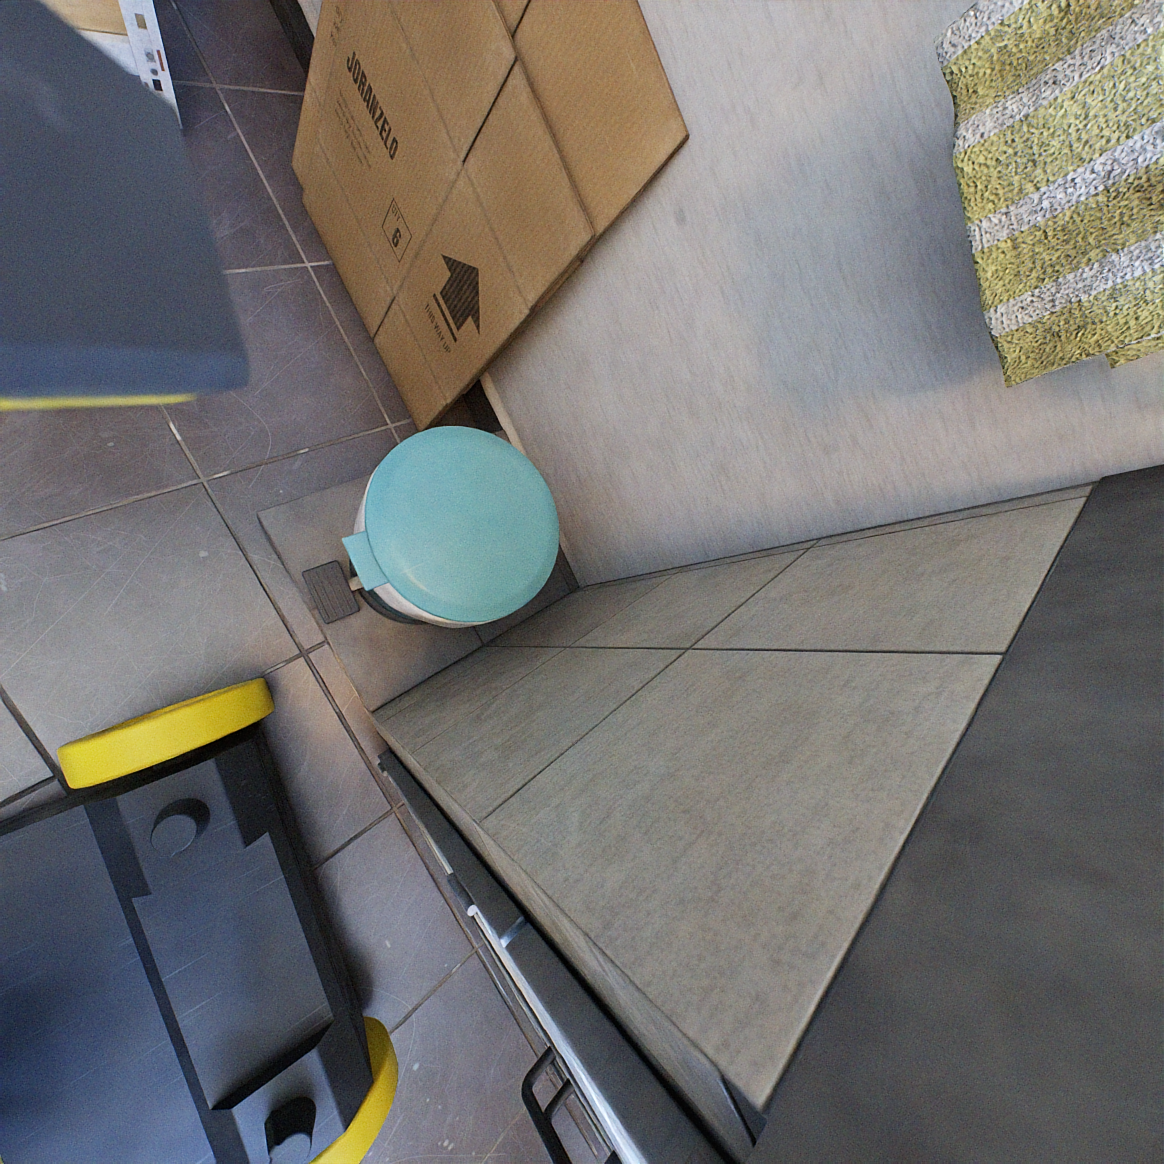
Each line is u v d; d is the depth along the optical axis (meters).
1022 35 0.229
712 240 0.449
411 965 0.771
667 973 0.142
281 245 0.796
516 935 0.256
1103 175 0.228
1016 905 0.118
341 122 0.677
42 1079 0.448
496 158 0.538
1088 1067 0.089
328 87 0.664
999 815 0.141
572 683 0.421
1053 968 0.104
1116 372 0.297
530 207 0.536
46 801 0.584
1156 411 0.292
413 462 0.482
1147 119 0.212
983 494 0.376
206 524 0.699
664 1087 0.164
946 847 0.139
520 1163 0.823
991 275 0.270
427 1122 0.756
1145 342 0.252
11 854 0.455
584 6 0.428
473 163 0.560
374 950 0.746
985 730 0.171
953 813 0.148
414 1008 0.766
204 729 0.523
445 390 0.774
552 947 0.254
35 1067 0.447
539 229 0.540
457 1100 0.783
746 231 0.423
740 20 0.361
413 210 0.655
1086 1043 0.092
